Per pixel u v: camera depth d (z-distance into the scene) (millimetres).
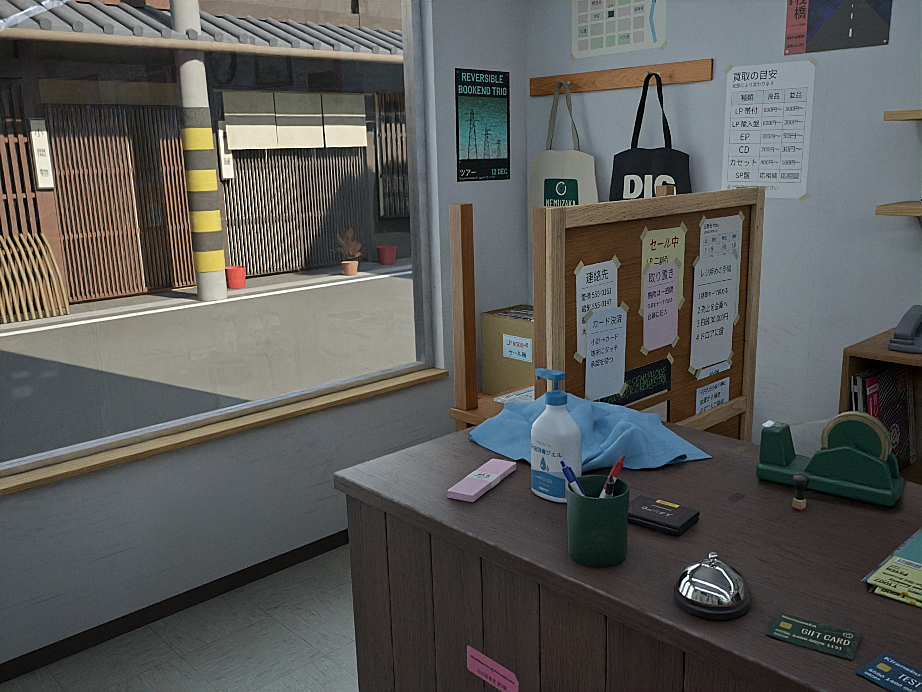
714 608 942
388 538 1356
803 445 2822
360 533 1415
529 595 1131
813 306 2712
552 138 3375
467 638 1249
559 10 3238
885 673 839
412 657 1366
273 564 2928
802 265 2714
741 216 2290
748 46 2716
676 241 2093
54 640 2447
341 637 2536
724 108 2815
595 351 1928
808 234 2682
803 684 833
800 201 2682
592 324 1905
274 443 2860
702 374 2275
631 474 1368
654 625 959
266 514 2881
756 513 1211
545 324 1802
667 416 2186
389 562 1366
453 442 1543
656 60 2970
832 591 997
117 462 2465
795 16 2587
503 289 3516
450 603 1264
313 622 2622
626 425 1437
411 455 1483
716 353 2303
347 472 1413
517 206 3499
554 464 1251
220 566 2789
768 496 1268
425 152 3197
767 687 864
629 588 1017
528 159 3488
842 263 2620
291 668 2390
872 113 2478
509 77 3357
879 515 1193
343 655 2445
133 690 2313
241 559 2840
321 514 3042
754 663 870
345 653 2454
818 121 2596
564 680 1110
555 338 1800
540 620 1124
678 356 2182
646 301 2037
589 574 1053
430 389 3317
